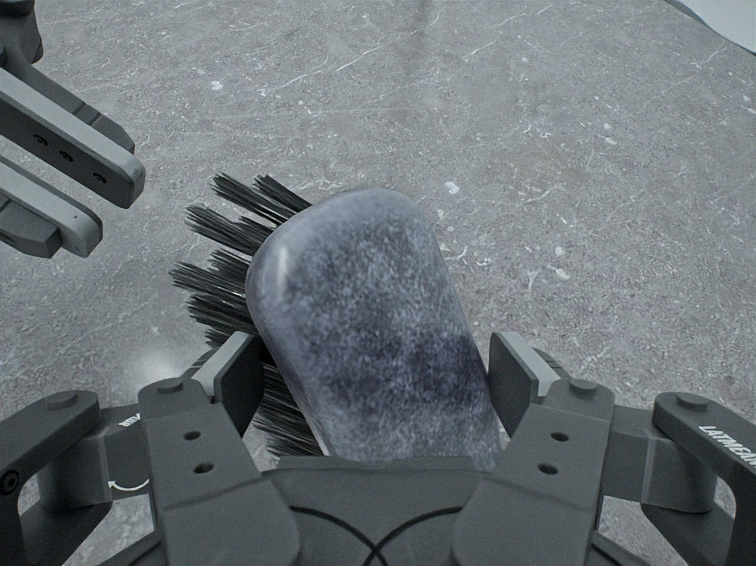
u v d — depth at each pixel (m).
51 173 0.335
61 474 0.085
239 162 0.355
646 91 0.446
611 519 0.237
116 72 0.402
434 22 0.486
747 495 0.068
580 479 0.057
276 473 0.068
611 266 0.326
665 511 0.087
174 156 0.353
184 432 0.068
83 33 0.429
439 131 0.391
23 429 0.078
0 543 0.067
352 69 0.430
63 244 0.122
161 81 0.400
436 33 0.474
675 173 0.385
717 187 0.379
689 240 0.345
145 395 0.091
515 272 0.317
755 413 0.274
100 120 0.121
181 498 0.054
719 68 0.478
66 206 0.108
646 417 0.092
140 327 0.275
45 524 0.083
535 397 0.102
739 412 0.274
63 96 0.118
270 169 0.353
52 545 0.078
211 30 0.447
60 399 0.086
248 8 0.474
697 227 0.353
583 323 0.299
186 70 0.411
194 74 0.409
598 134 0.405
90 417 0.087
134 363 0.263
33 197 0.105
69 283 0.287
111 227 0.313
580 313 0.303
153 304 0.284
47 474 0.084
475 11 0.504
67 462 0.085
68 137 0.112
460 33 0.478
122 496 0.089
